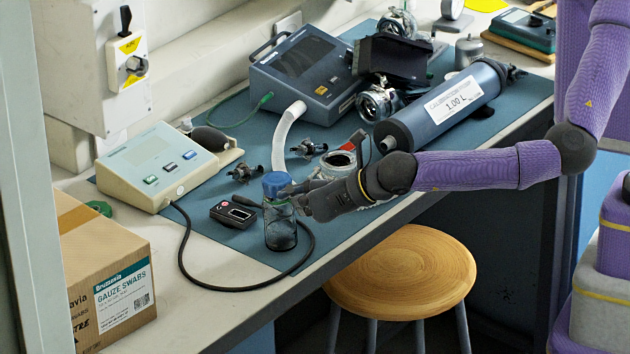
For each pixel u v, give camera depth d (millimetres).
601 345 3294
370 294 3170
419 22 3634
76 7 2868
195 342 2644
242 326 2688
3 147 1909
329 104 3208
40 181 1997
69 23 2904
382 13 3678
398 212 2965
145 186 2968
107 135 2989
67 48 2941
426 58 3315
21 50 1895
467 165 2596
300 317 4091
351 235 2899
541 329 3804
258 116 3279
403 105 3303
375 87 3225
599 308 3248
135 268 2615
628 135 2923
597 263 3253
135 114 3032
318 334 4118
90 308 2570
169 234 2921
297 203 2682
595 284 3227
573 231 3660
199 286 2780
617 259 3215
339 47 3367
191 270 2821
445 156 2603
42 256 2047
